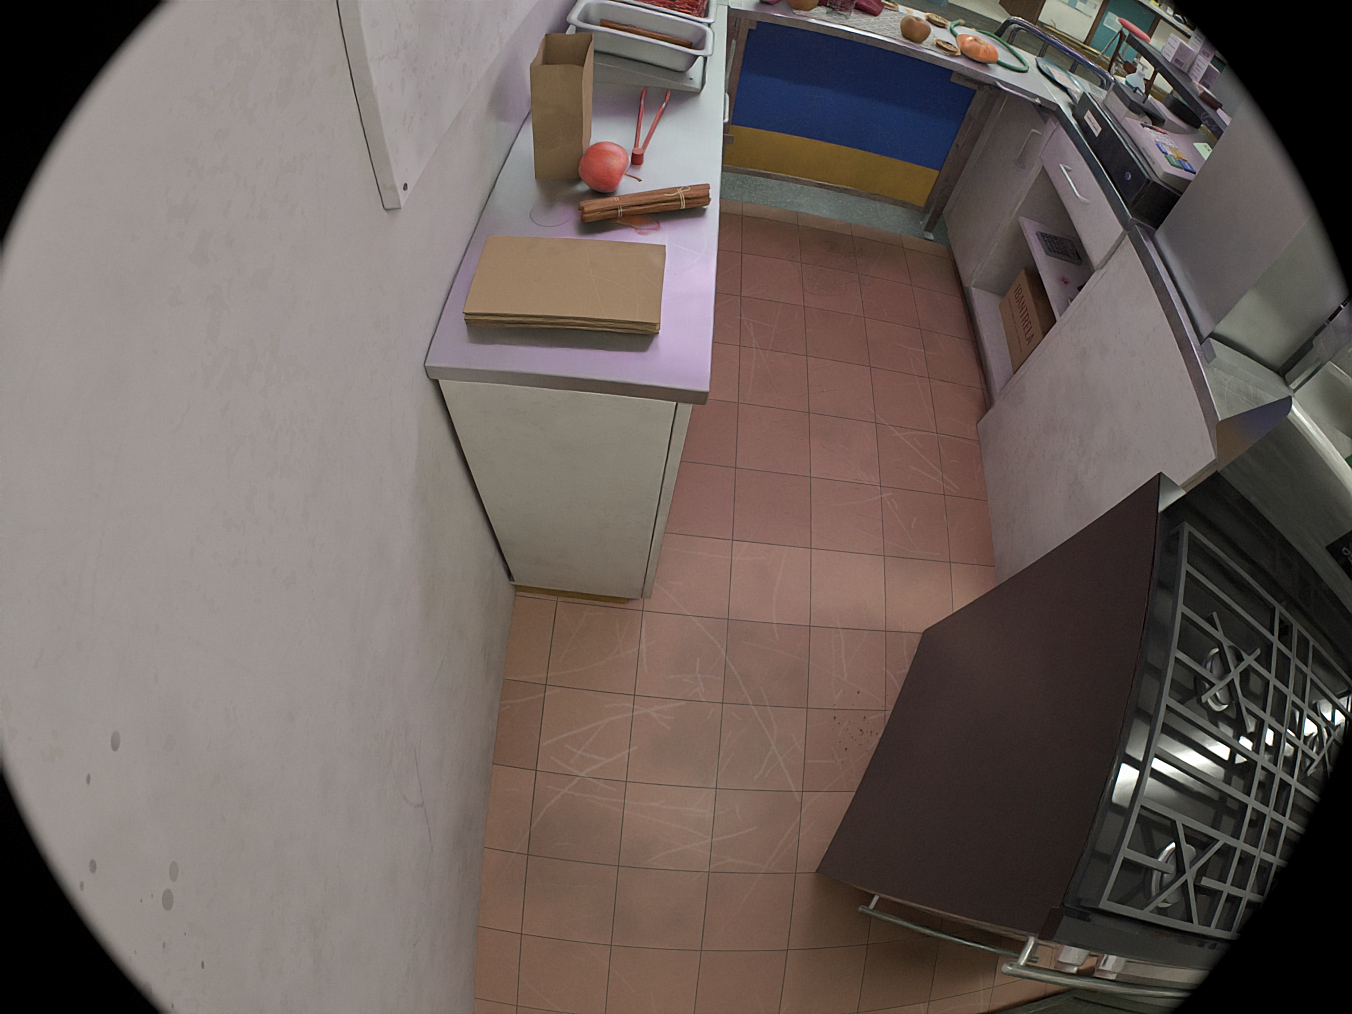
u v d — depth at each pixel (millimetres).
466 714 1087
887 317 1981
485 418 799
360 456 563
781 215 2139
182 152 221
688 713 1440
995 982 1167
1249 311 780
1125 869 510
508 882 1241
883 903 1272
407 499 712
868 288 2027
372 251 507
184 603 301
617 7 939
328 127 367
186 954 235
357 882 556
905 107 1714
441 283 715
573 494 981
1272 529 577
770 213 2137
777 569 1600
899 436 1794
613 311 714
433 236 653
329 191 401
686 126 929
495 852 1267
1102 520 877
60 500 188
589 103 812
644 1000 1144
